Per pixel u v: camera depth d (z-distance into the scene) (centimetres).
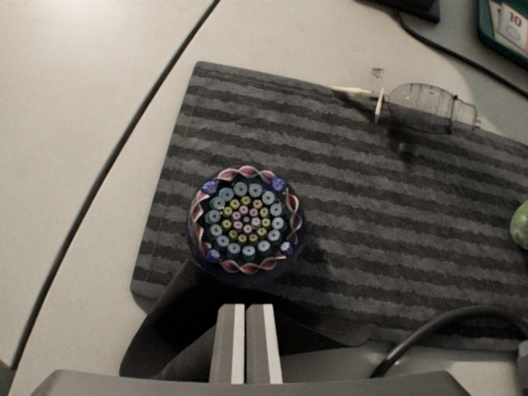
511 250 28.2
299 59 33.0
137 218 27.3
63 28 32.8
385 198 28.8
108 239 26.6
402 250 27.5
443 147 30.7
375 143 30.3
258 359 10.9
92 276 25.7
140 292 25.2
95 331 24.5
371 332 23.3
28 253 25.7
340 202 28.4
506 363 25.5
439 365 25.3
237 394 7.8
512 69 35.6
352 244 27.4
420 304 26.3
